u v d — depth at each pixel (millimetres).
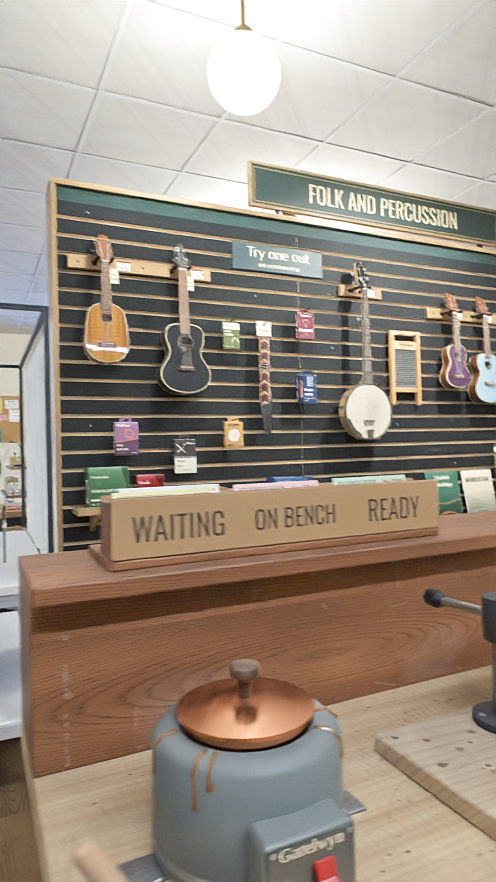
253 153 3375
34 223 4322
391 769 561
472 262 3422
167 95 2802
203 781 400
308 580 694
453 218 3463
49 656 568
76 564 643
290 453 2874
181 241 2660
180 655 624
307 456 2915
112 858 448
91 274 2499
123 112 2932
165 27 2349
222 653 645
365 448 3066
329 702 702
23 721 665
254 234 2819
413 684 757
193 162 3464
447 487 3262
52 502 2139
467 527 844
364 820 486
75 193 2483
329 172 3635
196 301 2699
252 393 2794
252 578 630
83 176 3603
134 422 2478
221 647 645
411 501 762
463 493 3349
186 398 2667
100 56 2511
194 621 632
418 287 3244
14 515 3929
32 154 3321
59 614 573
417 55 2557
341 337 3018
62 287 2434
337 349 3006
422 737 585
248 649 658
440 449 3283
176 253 2574
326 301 2985
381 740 583
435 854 444
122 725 597
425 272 3268
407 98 2876
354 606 721
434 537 763
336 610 709
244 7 2033
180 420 2637
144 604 609
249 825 390
